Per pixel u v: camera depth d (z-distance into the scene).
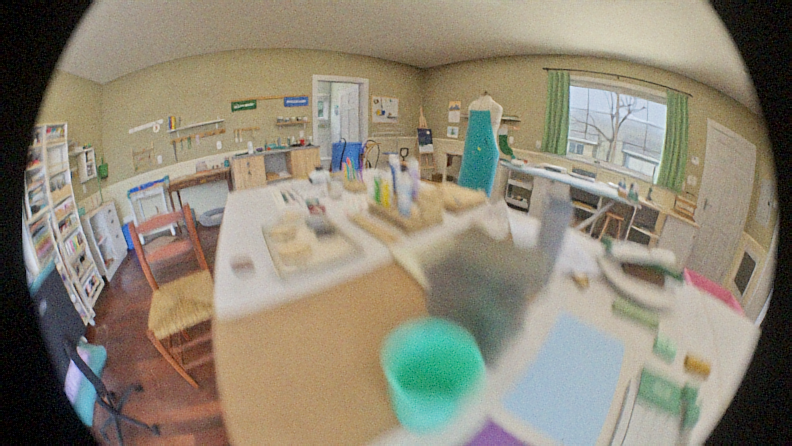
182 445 0.292
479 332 0.217
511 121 3.237
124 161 1.507
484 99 1.840
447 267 0.222
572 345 0.235
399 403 0.138
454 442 0.144
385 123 4.288
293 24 1.900
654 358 0.151
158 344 0.487
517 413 0.164
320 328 0.285
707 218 0.958
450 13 1.820
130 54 0.741
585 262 0.420
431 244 0.519
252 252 0.457
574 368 0.199
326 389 0.199
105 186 1.277
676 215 1.203
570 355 0.220
